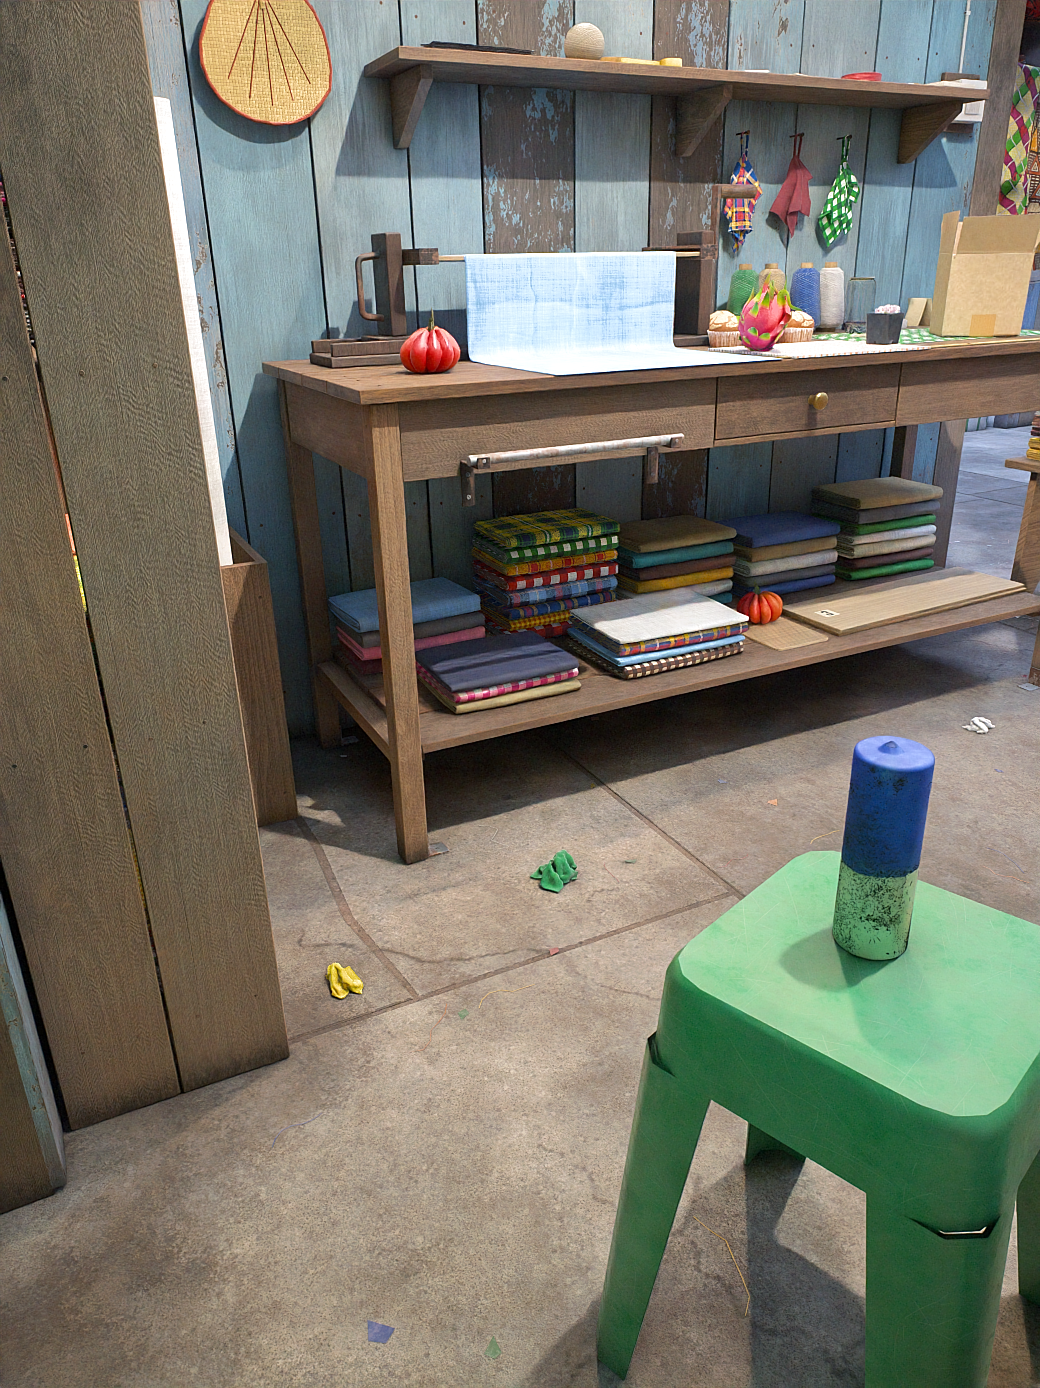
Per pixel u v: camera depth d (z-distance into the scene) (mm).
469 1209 1102
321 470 2047
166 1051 1234
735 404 1736
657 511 2449
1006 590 2359
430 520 2191
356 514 2110
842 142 2304
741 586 2393
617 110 2071
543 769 2074
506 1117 1221
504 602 2079
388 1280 1026
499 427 1554
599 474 2342
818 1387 919
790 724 2247
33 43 848
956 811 1876
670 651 1947
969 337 2093
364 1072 1295
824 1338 961
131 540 1016
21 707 1023
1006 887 1645
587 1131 1198
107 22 865
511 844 1805
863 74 2147
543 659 1867
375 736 1790
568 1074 1284
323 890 1680
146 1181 1145
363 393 1417
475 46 1742
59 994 1146
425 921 1596
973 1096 663
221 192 1798
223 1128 1214
